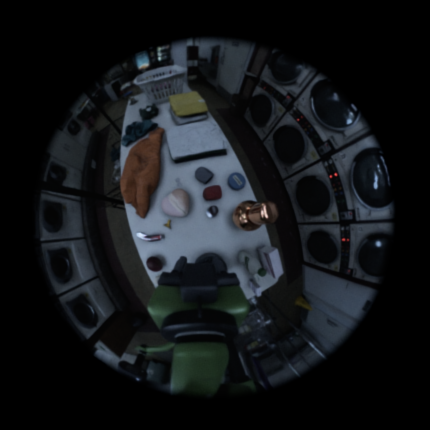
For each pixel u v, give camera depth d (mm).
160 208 471
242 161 1461
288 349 900
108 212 1181
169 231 470
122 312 921
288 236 1489
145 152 429
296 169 1108
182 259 146
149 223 460
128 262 1187
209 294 66
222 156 521
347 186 486
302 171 1029
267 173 1502
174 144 446
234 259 498
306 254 1351
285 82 367
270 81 508
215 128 484
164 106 501
